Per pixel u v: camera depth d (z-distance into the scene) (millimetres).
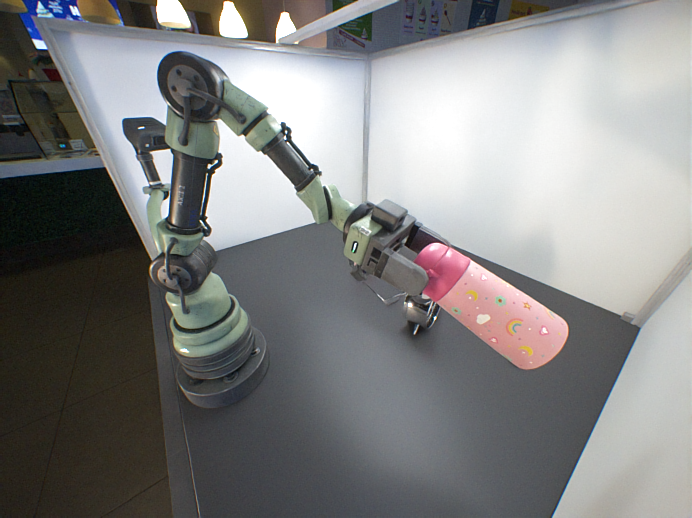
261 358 529
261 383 531
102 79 662
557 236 735
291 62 905
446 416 468
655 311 606
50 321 1734
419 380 530
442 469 400
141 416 1186
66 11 2966
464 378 532
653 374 346
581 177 653
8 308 1856
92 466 1023
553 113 656
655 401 285
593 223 663
